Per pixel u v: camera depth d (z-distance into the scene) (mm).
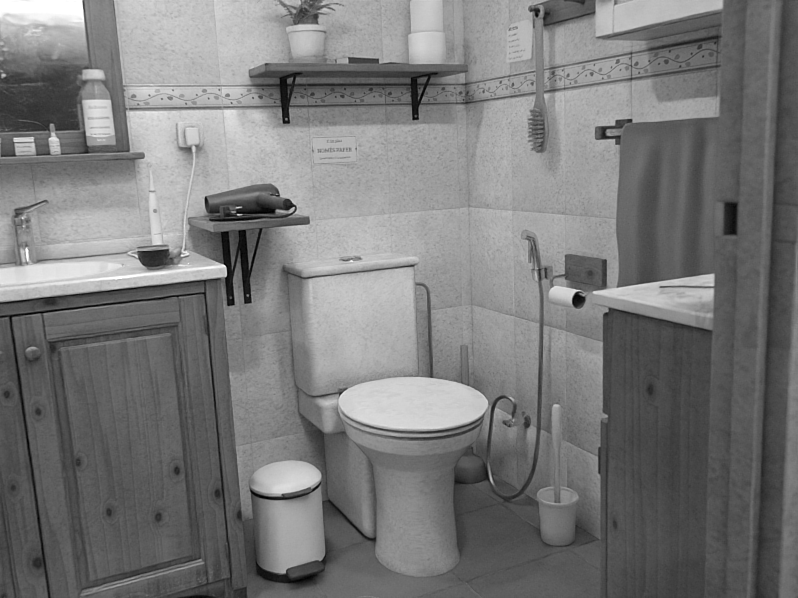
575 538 2195
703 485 1032
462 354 2556
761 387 731
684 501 1067
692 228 1637
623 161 1788
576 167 2073
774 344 720
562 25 2054
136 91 2077
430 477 1987
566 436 2261
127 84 2065
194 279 1756
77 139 2008
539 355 2259
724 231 757
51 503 1706
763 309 717
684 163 1629
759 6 677
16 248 1949
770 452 739
